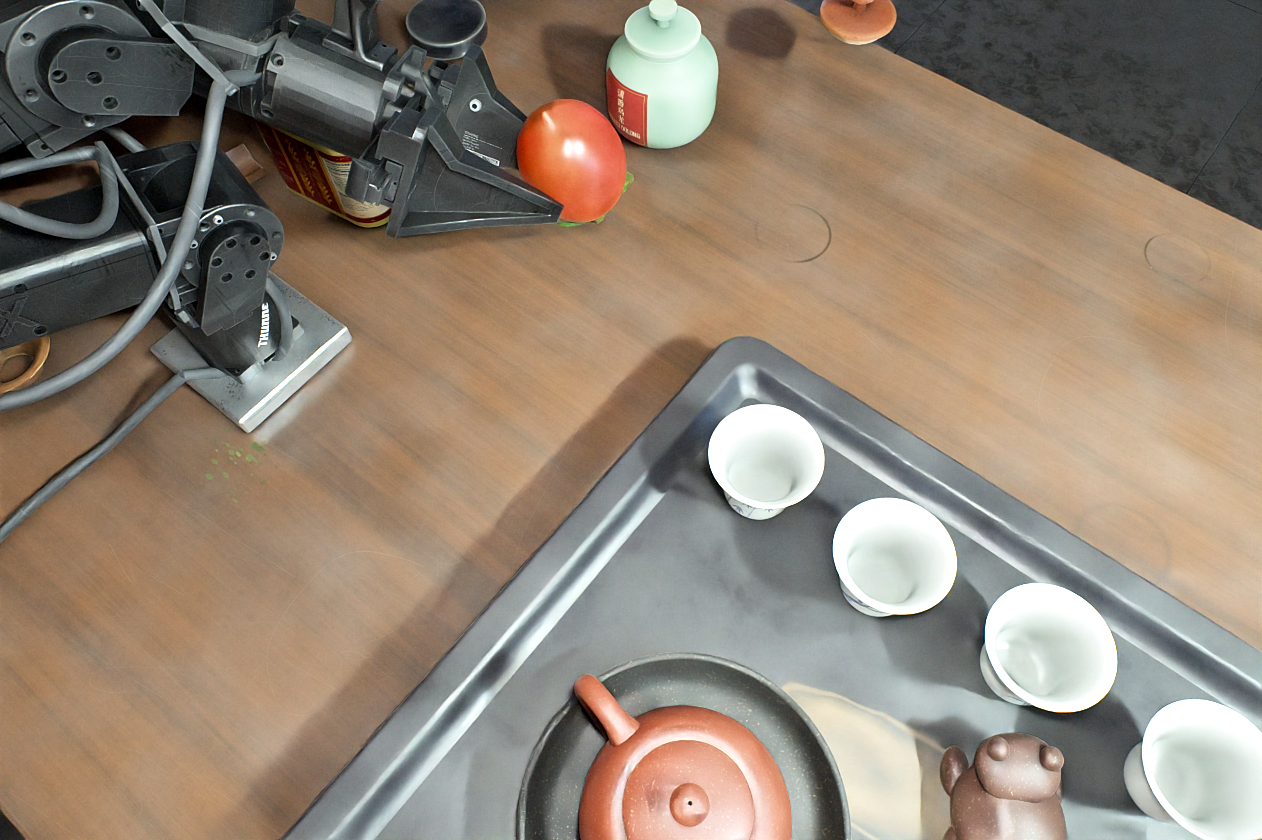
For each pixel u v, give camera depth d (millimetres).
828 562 499
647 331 622
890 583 484
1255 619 523
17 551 548
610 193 471
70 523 556
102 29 384
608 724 386
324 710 502
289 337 577
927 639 478
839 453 531
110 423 590
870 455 525
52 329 471
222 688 508
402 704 453
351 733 496
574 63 750
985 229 663
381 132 405
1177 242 655
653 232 663
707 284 640
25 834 475
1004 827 405
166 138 712
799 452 483
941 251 653
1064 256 650
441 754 452
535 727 458
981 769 417
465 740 456
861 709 461
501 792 444
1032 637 463
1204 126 1698
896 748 452
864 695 465
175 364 591
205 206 480
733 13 779
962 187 682
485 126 507
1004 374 603
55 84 376
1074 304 630
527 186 453
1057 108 1724
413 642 520
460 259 653
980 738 454
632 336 620
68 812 478
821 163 695
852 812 438
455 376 605
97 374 608
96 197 476
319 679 510
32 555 547
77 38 371
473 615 527
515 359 611
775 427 487
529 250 656
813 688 467
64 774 487
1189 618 471
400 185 420
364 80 439
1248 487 562
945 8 1864
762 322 624
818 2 1876
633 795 363
